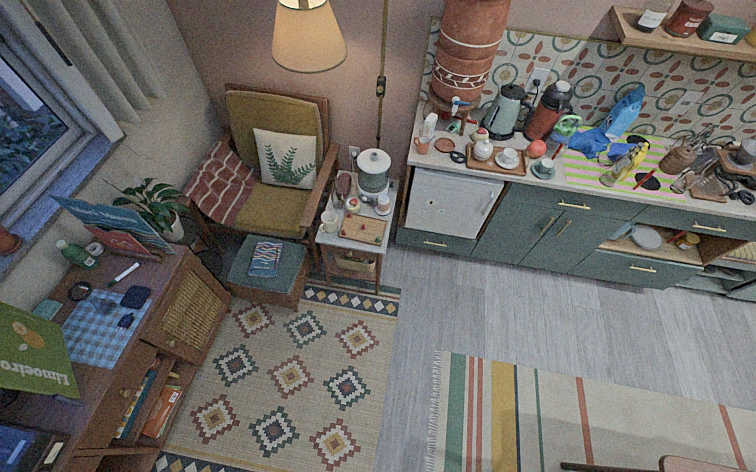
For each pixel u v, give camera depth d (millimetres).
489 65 1377
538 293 2196
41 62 1198
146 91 1467
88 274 1341
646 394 1890
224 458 1644
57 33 1099
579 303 2171
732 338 2092
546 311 2132
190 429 1702
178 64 1766
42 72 1213
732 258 1890
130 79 1325
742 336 2102
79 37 1105
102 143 1435
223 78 1929
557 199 1625
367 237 1662
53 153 1333
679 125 1669
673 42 1177
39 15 1055
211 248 2264
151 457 1481
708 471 1070
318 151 1959
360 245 1650
